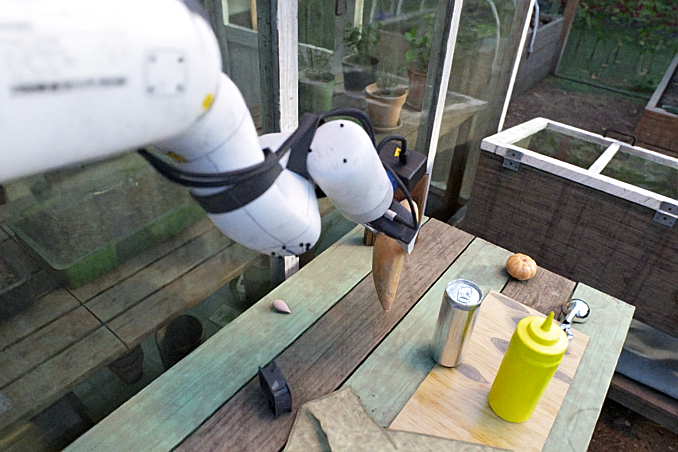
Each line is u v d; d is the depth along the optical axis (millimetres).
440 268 951
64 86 209
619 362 1448
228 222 426
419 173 629
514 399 645
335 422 656
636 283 1244
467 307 667
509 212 1390
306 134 495
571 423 681
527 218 1362
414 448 634
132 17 225
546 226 1335
